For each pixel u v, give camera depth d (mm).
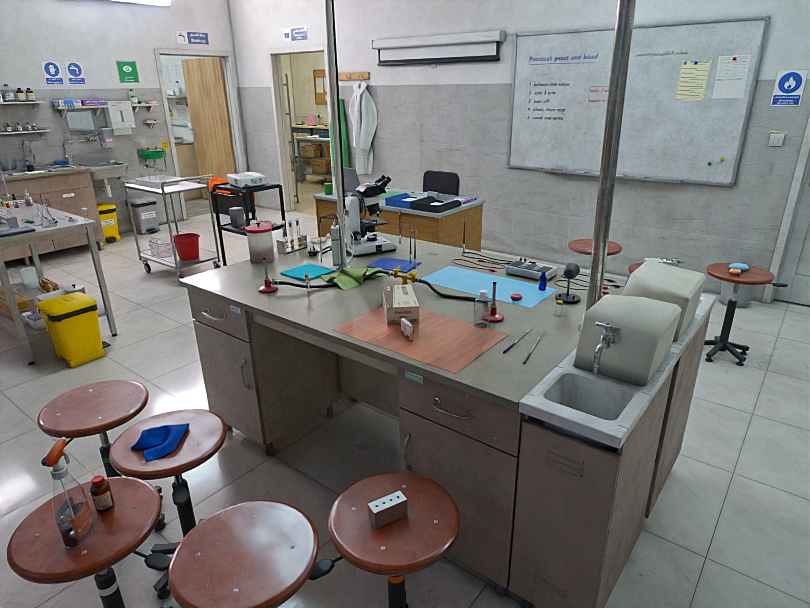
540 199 5291
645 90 4415
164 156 6620
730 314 3413
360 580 1956
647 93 4412
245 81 7433
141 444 1755
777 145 3995
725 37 3982
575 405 1651
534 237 5457
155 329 4018
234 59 7415
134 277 5133
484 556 1814
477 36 5080
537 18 4782
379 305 2160
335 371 2818
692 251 4586
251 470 2525
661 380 1595
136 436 1827
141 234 6649
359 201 2728
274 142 7451
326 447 2679
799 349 3597
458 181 5086
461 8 5188
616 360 1570
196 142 8363
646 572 1973
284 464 2562
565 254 5307
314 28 6388
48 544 1391
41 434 2808
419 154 6014
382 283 2401
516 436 1568
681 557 2034
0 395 3173
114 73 6266
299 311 2112
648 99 4421
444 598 1883
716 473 2467
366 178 6610
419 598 1884
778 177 4058
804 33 3718
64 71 5869
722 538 2116
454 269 2567
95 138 6135
